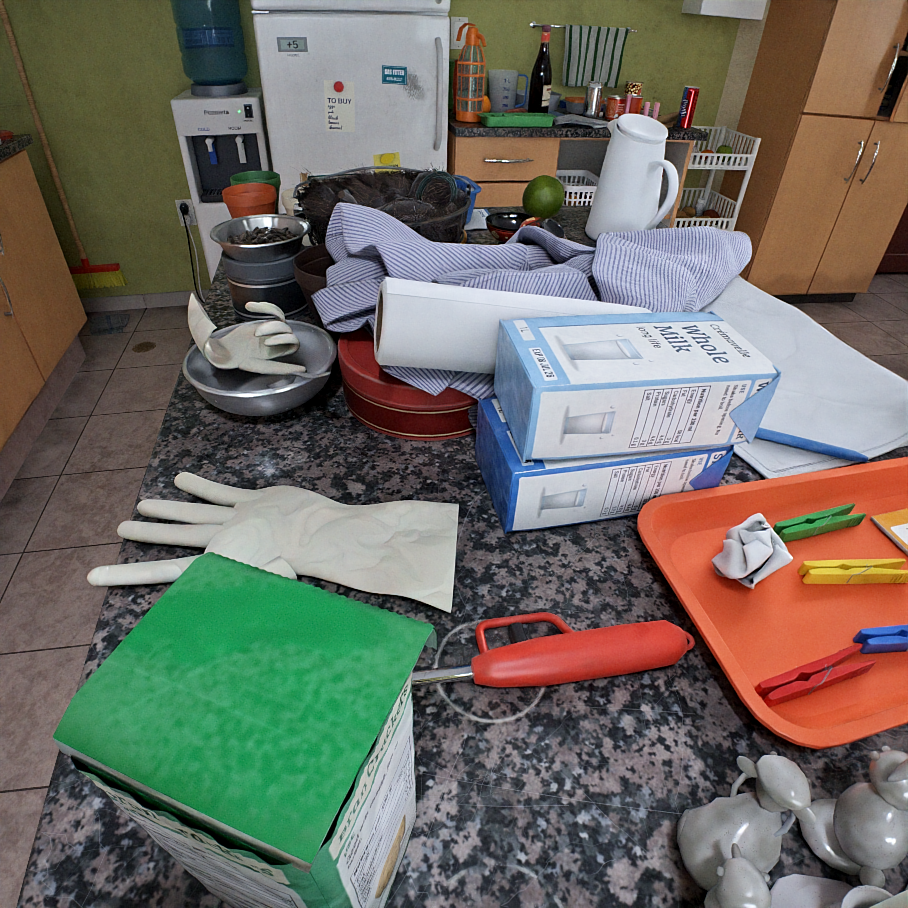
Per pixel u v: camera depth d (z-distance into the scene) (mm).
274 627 173
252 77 2202
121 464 1811
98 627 343
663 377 350
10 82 2037
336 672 162
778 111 2403
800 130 2323
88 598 1409
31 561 1491
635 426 367
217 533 386
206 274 2664
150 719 147
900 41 2147
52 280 1964
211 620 173
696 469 410
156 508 401
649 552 405
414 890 245
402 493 445
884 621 358
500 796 277
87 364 2283
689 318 415
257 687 156
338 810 132
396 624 177
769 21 2370
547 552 403
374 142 1876
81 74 2074
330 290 535
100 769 142
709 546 407
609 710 313
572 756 293
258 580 187
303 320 668
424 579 363
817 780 284
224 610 176
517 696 319
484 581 381
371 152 1894
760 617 360
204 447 481
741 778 243
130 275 2595
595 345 375
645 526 392
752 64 2502
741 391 364
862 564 380
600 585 381
